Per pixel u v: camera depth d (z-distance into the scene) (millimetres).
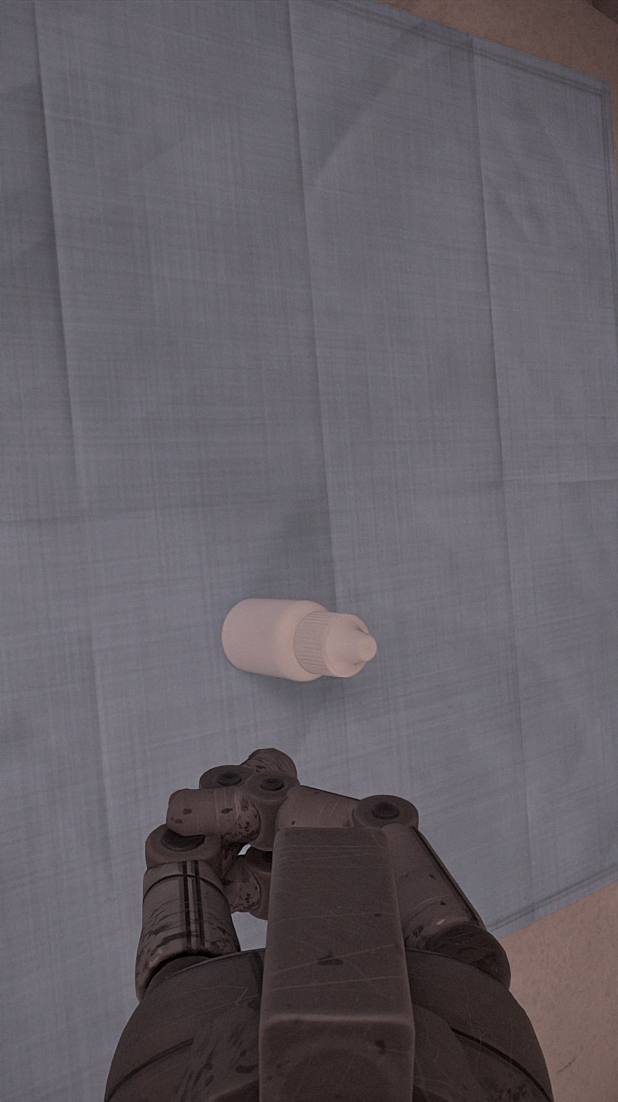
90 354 272
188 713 289
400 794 342
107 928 272
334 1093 84
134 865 278
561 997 396
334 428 326
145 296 283
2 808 254
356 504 331
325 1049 83
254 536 305
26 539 260
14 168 259
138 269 282
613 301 424
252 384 306
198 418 293
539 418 392
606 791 416
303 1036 83
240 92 305
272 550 309
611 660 419
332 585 324
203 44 297
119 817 275
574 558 405
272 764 190
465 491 365
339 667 257
